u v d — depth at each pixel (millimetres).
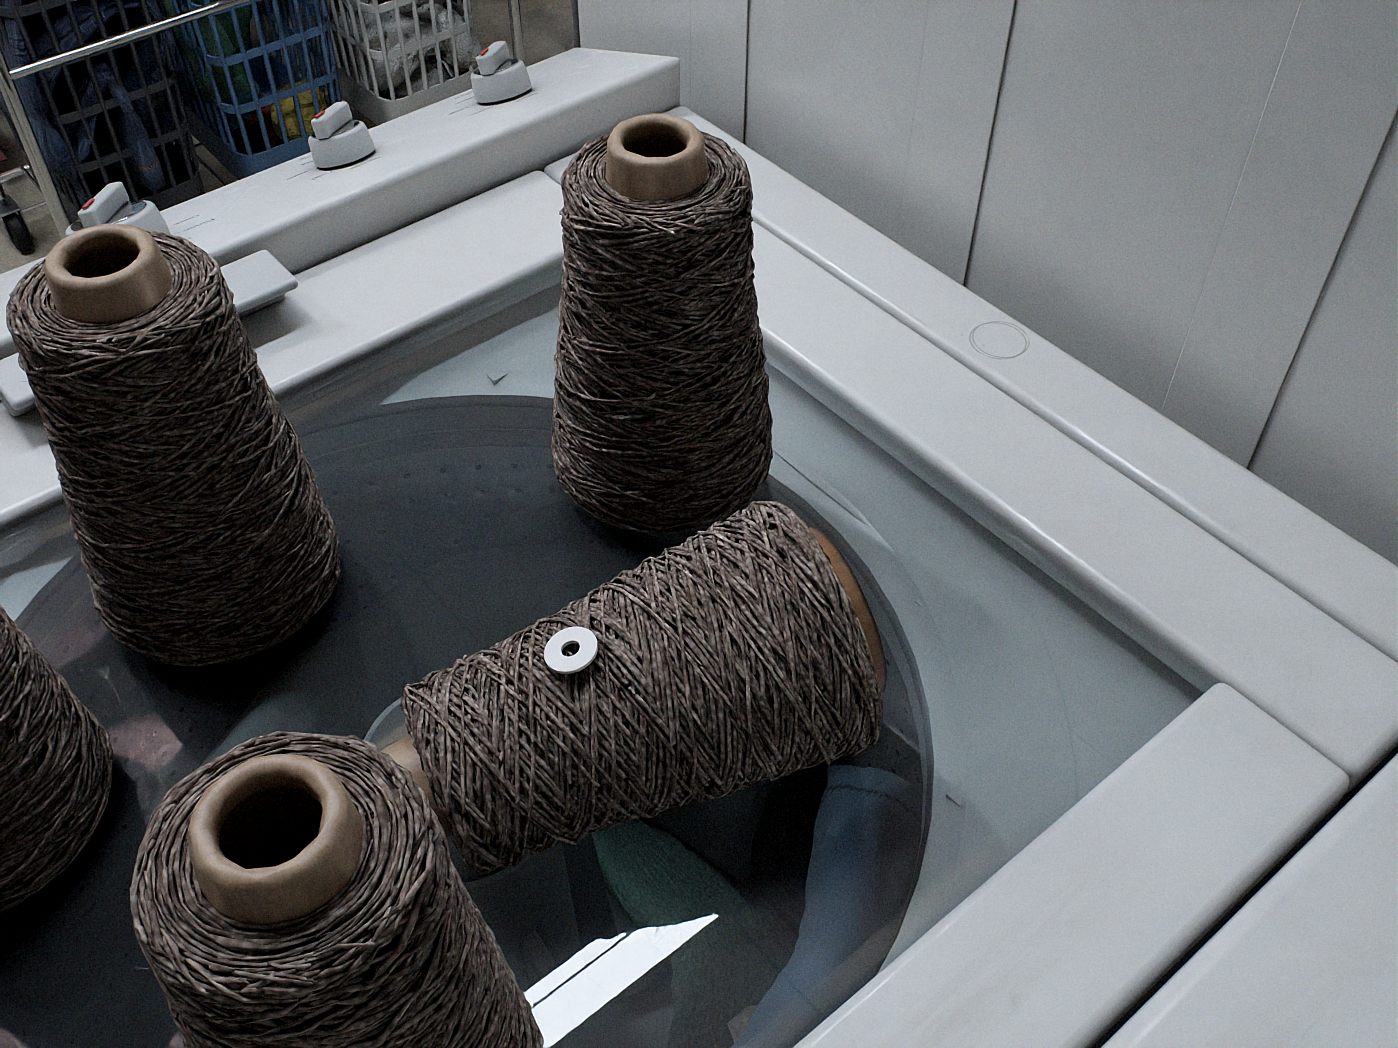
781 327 675
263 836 339
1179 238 615
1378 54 504
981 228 710
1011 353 664
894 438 630
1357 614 556
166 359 445
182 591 502
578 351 536
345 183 717
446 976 336
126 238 453
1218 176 584
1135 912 466
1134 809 493
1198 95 573
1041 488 602
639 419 537
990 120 667
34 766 448
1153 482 607
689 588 456
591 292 509
